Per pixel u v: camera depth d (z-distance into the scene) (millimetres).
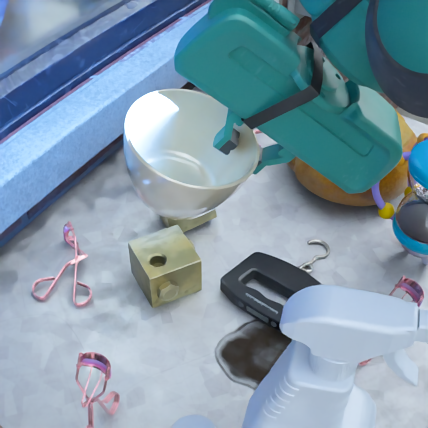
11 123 801
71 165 842
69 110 843
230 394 669
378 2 325
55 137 801
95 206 872
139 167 506
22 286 768
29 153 777
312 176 843
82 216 858
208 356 704
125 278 782
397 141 515
